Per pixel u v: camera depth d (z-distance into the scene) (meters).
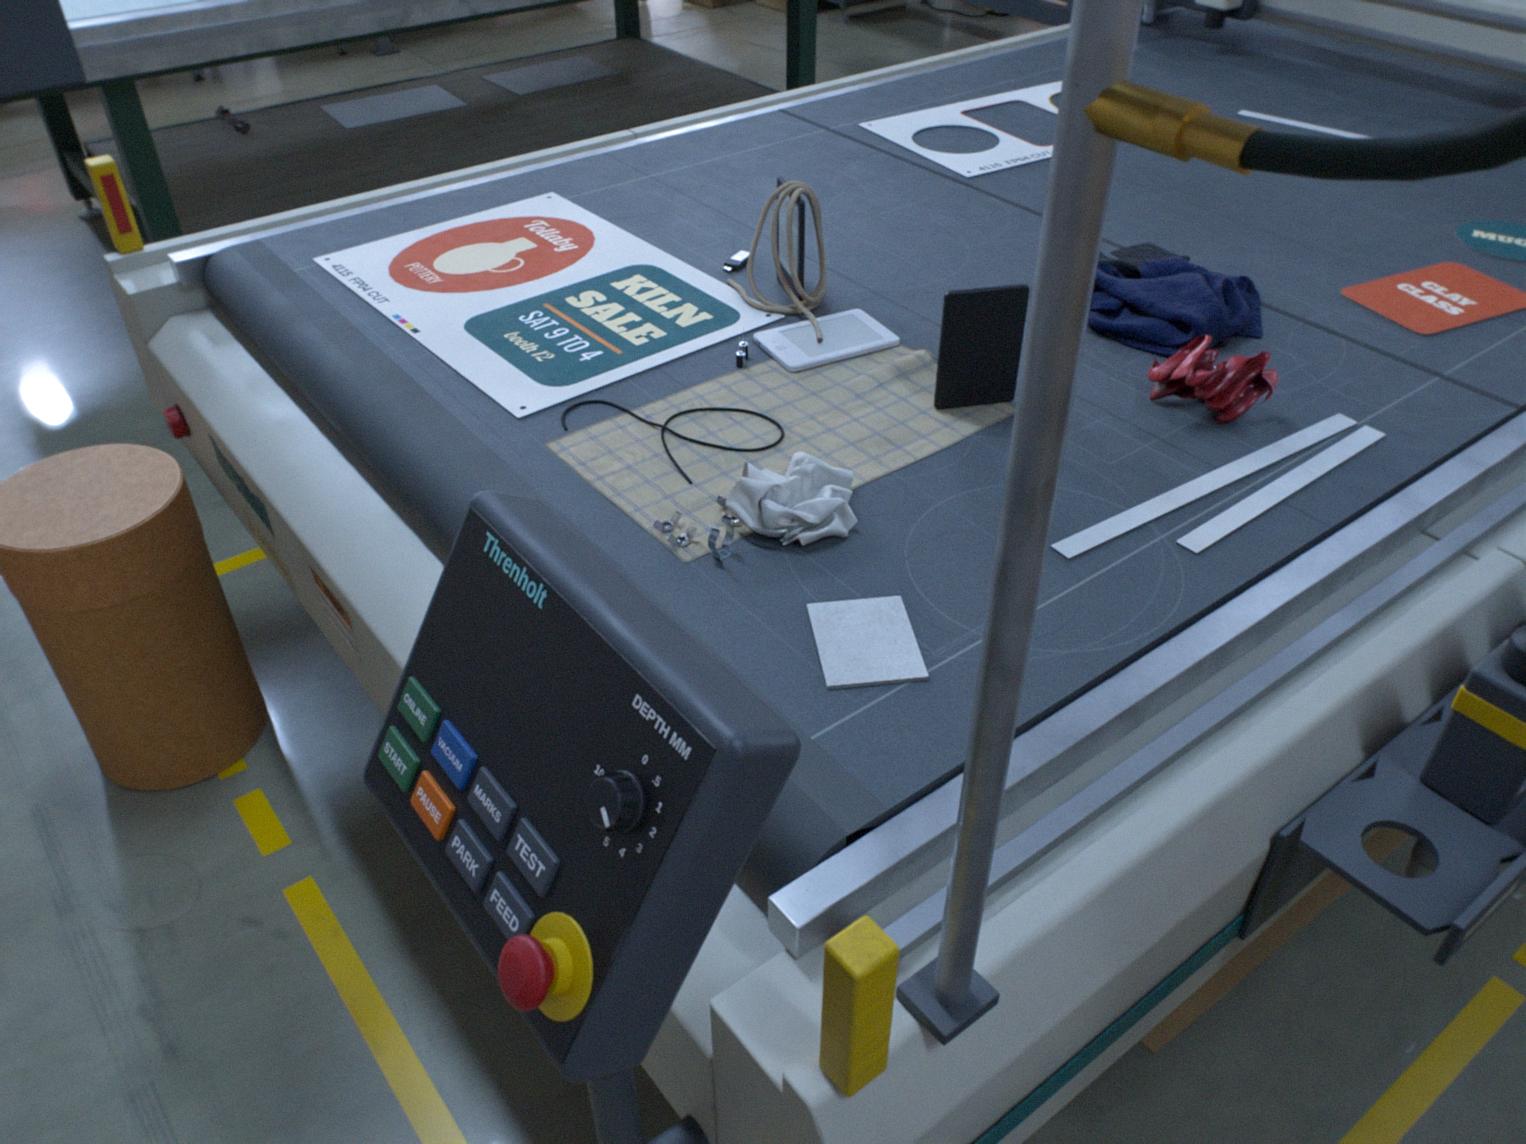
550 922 0.692
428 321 1.803
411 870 2.050
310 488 1.655
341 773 2.223
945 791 1.088
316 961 1.911
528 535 0.756
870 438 1.547
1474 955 1.914
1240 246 2.022
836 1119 0.890
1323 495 1.445
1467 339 1.758
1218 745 1.192
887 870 1.022
